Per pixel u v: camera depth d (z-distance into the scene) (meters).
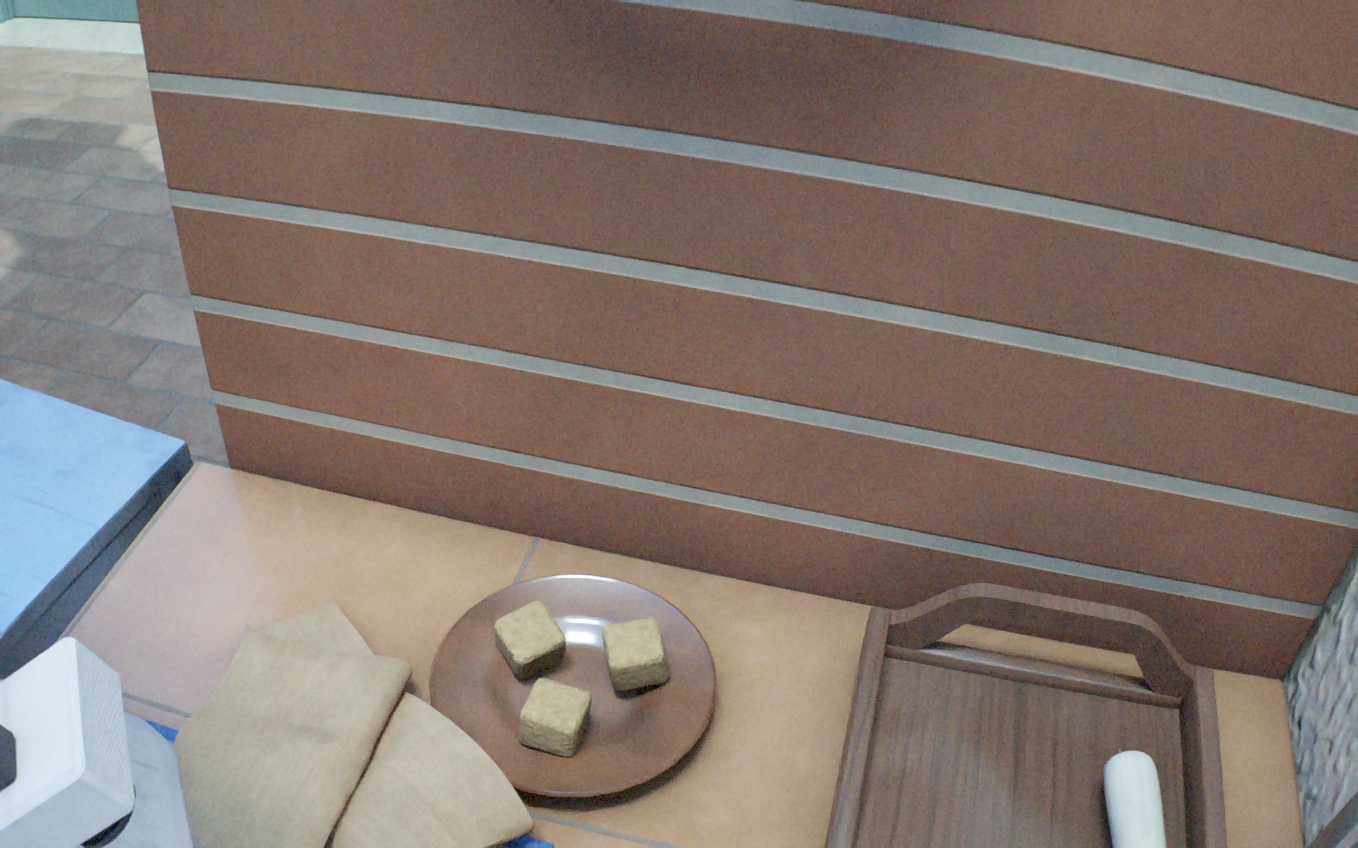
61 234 2.512
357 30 0.467
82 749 0.184
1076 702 0.547
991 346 0.493
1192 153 0.420
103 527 0.754
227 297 0.574
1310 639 0.570
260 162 0.519
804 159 0.461
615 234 0.502
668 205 0.487
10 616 0.684
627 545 0.616
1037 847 0.483
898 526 0.566
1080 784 0.510
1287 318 0.450
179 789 0.313
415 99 0.482
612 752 0.503
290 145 0.510
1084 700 0.548
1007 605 0.528
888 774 0.511
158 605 0.566
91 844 0.203
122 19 3.562
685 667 0.542
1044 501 0.537
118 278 2.376
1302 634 0.550
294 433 0.623
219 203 0.539
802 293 0.499
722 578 0.609
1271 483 0.500
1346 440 0.477
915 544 0.570
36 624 0.706
